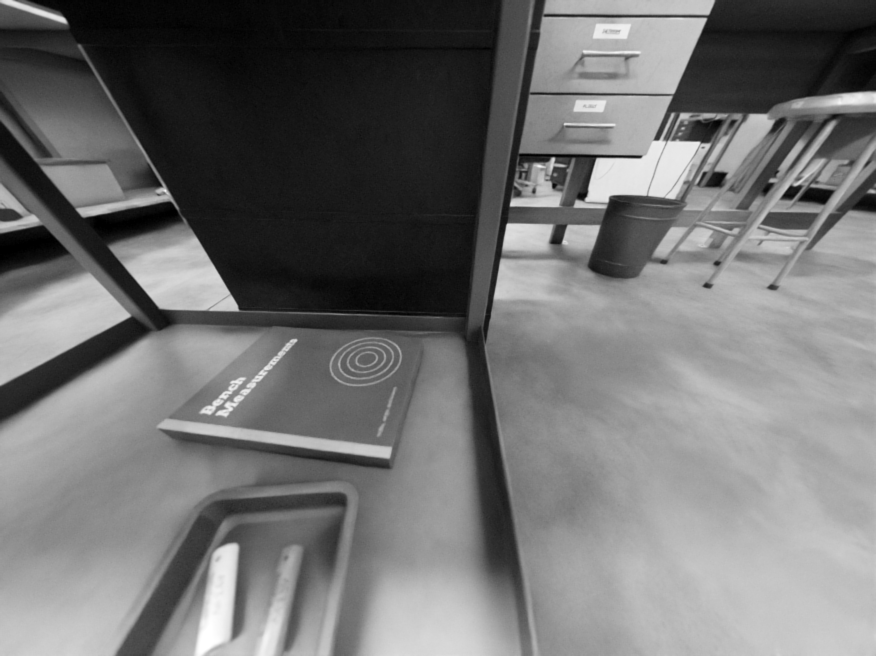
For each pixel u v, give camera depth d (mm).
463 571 172
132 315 368
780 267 1212
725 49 990
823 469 441
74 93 1516
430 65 262
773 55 996
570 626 292
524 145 709
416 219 359
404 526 192
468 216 354
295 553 166
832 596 314
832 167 2913
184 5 243
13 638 146
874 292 1006
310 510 195
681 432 495
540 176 3730
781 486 417
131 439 245
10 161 251
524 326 783
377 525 192
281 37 253
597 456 454
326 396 263
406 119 291
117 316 799
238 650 142
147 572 169
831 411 540
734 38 972
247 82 276
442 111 285
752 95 1070
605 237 1049
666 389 584
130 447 238
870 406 552
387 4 238
